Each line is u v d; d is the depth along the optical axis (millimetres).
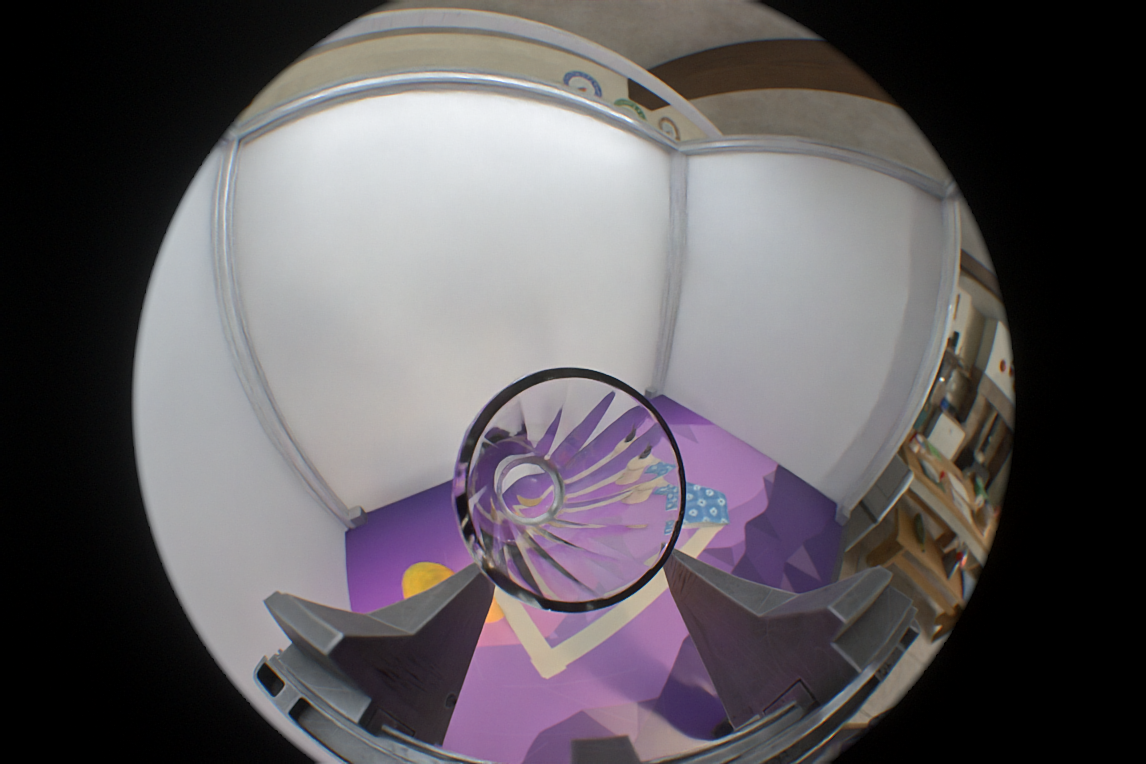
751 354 618
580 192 444
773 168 307
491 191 348
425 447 519
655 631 298
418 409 473
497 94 212
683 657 245
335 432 362
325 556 275
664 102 555
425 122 191
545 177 385
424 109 169
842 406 403
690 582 64
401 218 284
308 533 256
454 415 535
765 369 592
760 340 579
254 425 187
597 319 658
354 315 312
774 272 466
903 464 380
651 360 898
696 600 59
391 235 289
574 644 288
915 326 159
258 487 161
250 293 140
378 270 306
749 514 485
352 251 257
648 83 198
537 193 398
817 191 248
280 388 248
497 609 337
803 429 524
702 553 423
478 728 129
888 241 148
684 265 696
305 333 257
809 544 366
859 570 605
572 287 565
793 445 561
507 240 422
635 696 195
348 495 422
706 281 657
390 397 422
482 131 260
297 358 260
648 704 178
